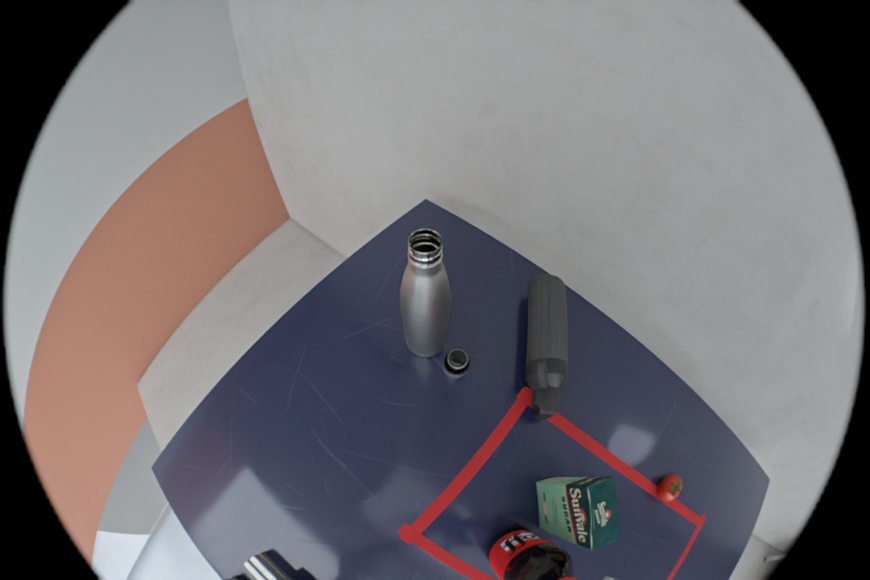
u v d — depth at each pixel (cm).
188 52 49.3
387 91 58.6
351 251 149.2
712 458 36.0
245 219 148.7
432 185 76.5
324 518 35.3
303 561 30.3
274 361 48.7
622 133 34.7
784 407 26.5
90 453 61.1
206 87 73.5
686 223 36.1
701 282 40.1
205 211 119.6
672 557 25.3
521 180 57.3
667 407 44.2
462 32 36.2
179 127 75.6
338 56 55.3
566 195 52.5
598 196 47.3
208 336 133.4
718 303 38.6
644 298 54.5
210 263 140.8
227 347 130.9
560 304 47.8
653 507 33.6
